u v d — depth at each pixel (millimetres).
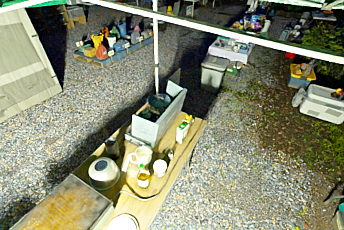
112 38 4848
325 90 3155
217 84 3521
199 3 10626
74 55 4645
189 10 7084
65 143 2607
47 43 5447
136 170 1499
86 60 4615
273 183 2239
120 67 4425
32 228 1065
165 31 6712
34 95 3122
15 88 2840
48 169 2279
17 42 2676
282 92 3829
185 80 4058
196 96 3600
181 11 9404
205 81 3599
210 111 3256
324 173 2367
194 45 5734
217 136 2776
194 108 3301
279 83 4098
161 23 6546
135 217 1228
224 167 2384
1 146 2538
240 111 3291
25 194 2047
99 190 1361
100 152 1623
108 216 1192
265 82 4112
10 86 2777
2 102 2763
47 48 5157
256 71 4518
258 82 4108
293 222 1917
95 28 6723
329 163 2490
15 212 1911
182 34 6529
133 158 1587
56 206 1155
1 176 2207
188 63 4714
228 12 9637
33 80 3028
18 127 2817
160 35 6357
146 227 1185
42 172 2253
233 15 9090
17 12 2579
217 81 3477
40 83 3144
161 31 6648
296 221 1923
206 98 3560
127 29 6752
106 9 9169
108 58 4449
